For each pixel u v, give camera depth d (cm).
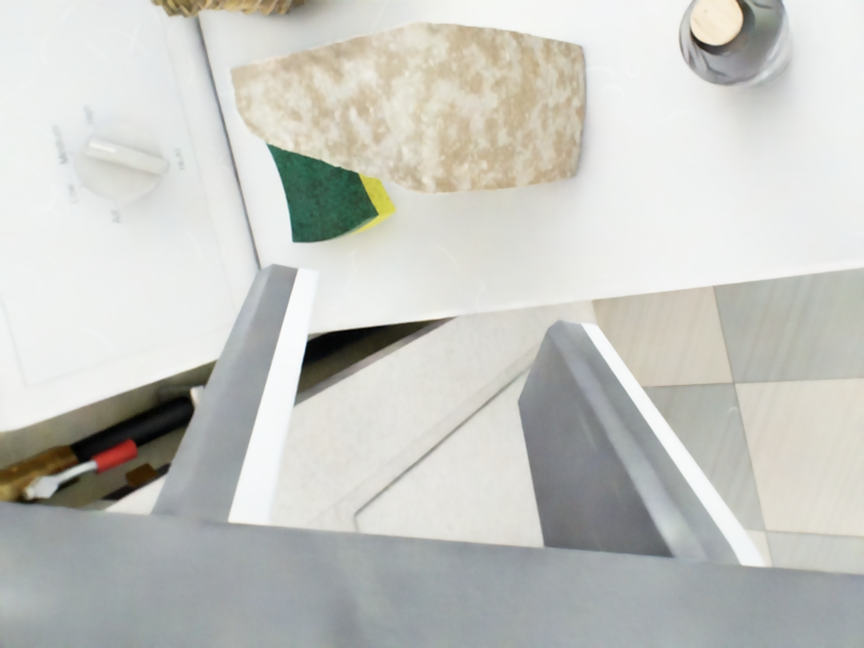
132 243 40.3
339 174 37.8
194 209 43.2
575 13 32.4
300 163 39.1
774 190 29.3
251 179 45.3
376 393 71.5
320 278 43.6
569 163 32.1
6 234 35.8
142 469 50.0
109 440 52.5
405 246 39.7
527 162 28.0
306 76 25.0
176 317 41.6
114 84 40.7
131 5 42.0
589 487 8.2
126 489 48.4
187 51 44.4
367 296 41.8
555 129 29.7
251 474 5.3
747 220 30.0
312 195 39.1
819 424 116.4
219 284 43.8
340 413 66.2
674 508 6.7
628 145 32.1
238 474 5.3
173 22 44.0
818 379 115.4
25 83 37.3
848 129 27.5
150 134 41.9
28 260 36.4
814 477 118.2
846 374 113.0
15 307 35.7
